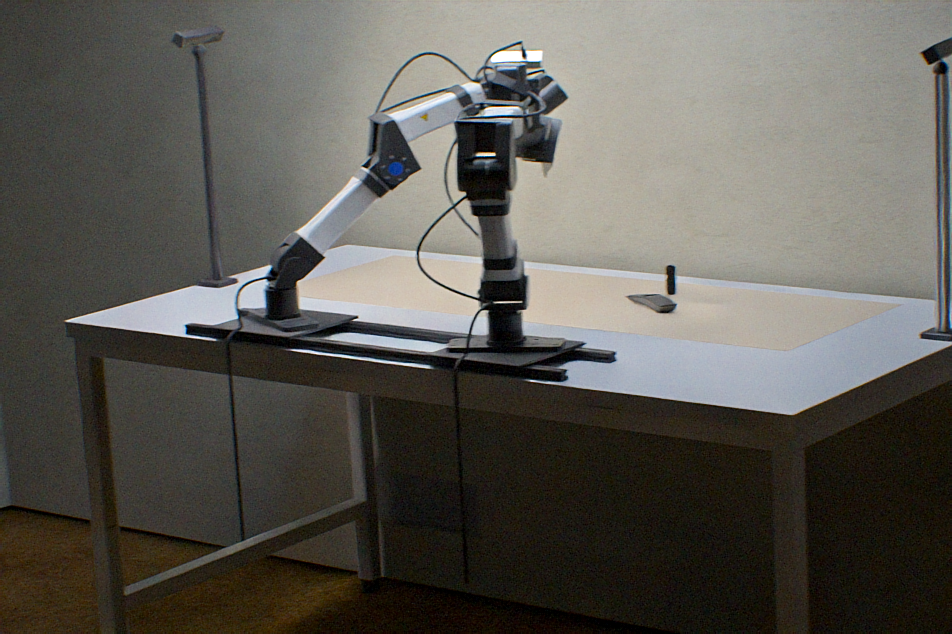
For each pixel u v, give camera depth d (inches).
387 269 208.72
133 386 242.62
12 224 247.74
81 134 239.23
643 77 200.12
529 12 205.29
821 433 161.11
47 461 252.39
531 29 205.54
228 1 224.45
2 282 250.48
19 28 241.06
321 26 218.70
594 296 194.41
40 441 252.35
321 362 179.93
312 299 198.39
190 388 238.07
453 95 185.59
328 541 231.80
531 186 209.06
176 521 243.21
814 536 200.10
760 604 204.65
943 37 183.89
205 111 202.19
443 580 224.47
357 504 222.51
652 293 194.50
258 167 226.71
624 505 210.64
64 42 237.86
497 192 167.77
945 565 193.57
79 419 248.21
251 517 237.04
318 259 184.76
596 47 202.15
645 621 212.02
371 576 225.16
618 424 166.00
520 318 173.36
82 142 239.39
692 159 199.08
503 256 170.95
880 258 191.03
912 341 174.96
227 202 229.93
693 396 162.83
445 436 220.62
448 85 211.88
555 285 199.18
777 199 195.26
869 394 164.83
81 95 238.07
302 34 220.18
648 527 209.66
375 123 185.82
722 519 205.02
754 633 205.63
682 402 162.08
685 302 190.74
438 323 187.71
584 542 214.03
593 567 214.05
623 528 211.23
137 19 231.57
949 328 175.61
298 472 232.12
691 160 199.16
